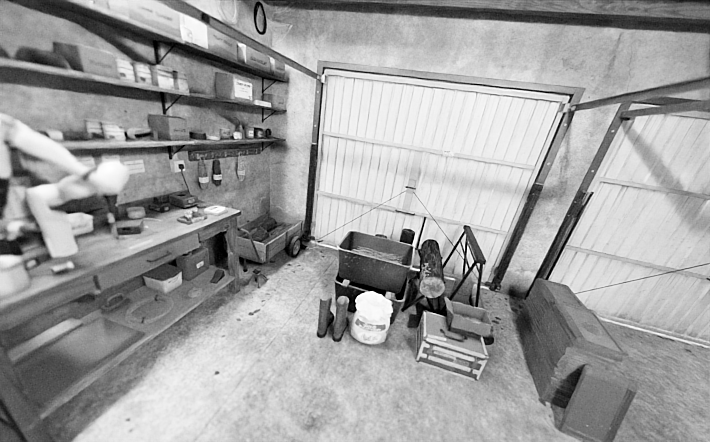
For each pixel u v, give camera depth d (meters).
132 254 1.304
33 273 1.075
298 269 2.811
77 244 1.311
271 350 1.810
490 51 2.245
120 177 1.015
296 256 3.063
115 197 1.541
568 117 2.244
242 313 2.094
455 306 1.998
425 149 2.677
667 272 2.437
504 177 2.606
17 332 1.357
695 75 1.954
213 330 1.897
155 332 1.590
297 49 2.679
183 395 1.454
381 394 1.628
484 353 1.751
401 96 2.610
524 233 2.671
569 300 2.055
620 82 2.082
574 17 2.029
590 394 1.504
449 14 2.238
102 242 1.360
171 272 1.940
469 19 2.212
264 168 3.127
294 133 2.999
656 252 2.463
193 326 1.905
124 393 1.419
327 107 2.859
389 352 1.943
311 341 1.933
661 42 1.945
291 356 1.789
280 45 2.712
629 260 2.504
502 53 2.227
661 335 2.649
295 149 3.064
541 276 2.763
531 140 2.437
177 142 1.706
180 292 1.947
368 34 2.457
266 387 1.564
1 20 1.083
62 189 1.048
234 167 2.626
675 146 2.170
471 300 2.597
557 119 2.288
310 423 1.415
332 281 2.694
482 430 1.513
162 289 1.890
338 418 1.459
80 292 1.158
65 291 1.104
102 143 1.323
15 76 1.152
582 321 1.714
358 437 1.385
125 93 1.569
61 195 1.148
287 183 3.250
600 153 2.267
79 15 1.301
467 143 2.596
